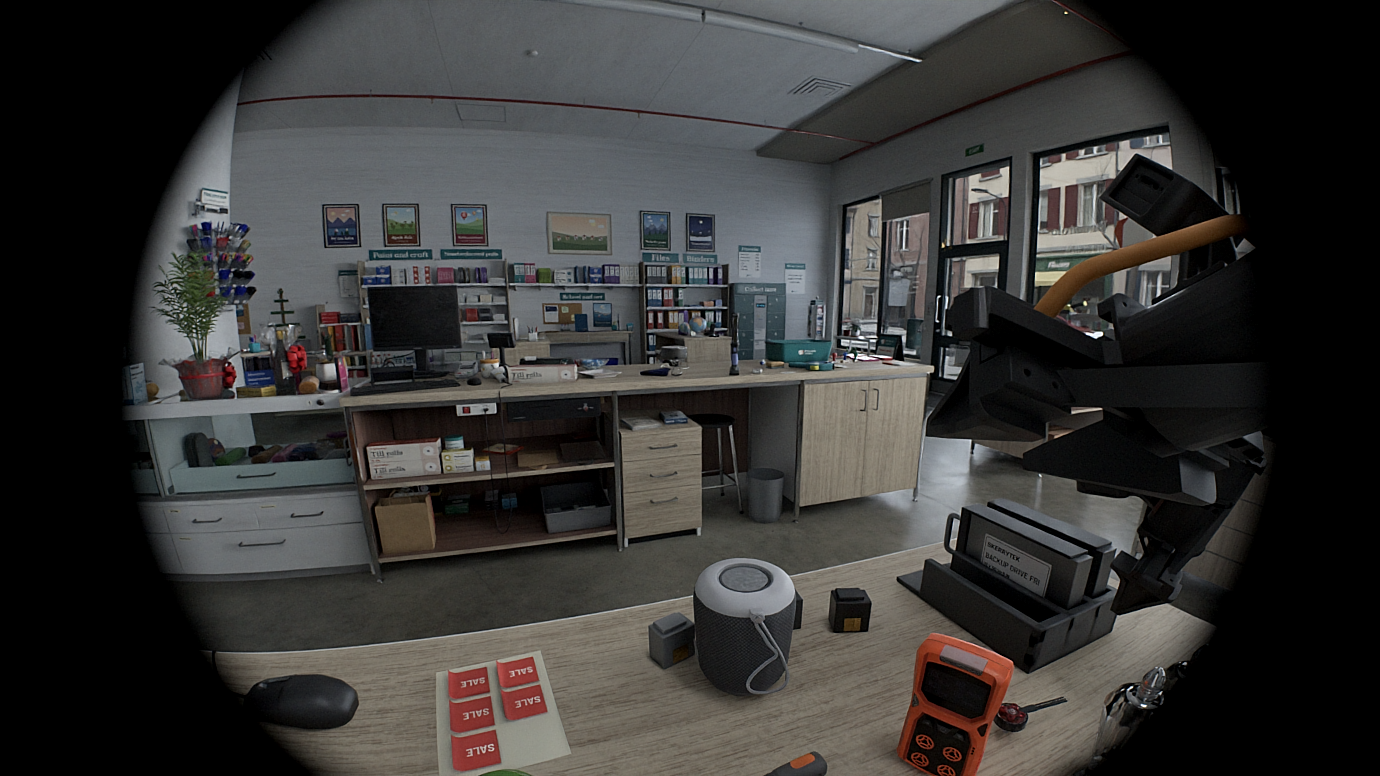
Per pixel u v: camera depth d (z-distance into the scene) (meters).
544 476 2.937
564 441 2.759
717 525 2.782
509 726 0.399
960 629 0.531
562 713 0.419
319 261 6.528
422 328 2.440
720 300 8.241
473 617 1.908
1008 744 0.365
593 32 4.358
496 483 2.852
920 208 6.980
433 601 2.003
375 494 2.208
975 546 0.589
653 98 6.024
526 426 2.849
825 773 0.338
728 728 0.405
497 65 4.929
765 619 0.411
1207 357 0.124
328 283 6.624
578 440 2.779
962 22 3.969
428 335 2.455
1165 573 0.353
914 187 7.042
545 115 6.496
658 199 7.950
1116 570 0.379
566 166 7.398
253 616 1.763
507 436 2.824
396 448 2.126
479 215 7.126
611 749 0.381
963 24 4.002
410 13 3.724
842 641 0.521
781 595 0.426
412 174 6.720
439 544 2.273
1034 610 0.492
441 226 6.991
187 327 1.802
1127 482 0.193
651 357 8.030
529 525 2.505
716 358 5.574
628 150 7.648
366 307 6.537
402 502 2.235
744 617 0.410
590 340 7.504
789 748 0.382
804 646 0.515
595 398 2.299
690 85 5.644
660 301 7.914
